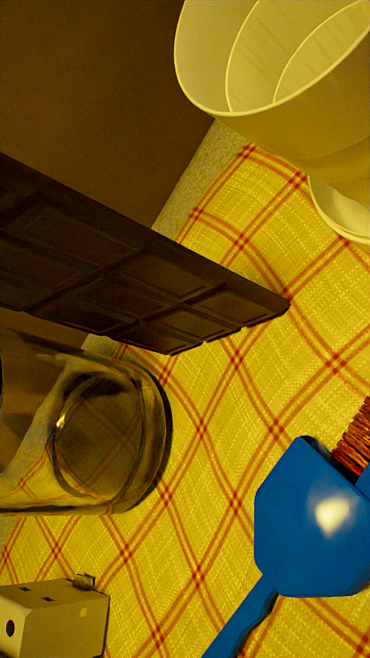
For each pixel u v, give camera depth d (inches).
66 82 13.18
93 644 10.46
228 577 9.32
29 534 12.85
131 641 10.30
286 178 10.36
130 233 7.06
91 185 14.93
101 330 9.71
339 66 5.06
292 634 8.37
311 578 7.81
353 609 7.93
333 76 5.14
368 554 7.39
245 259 10.61
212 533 9.69
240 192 11.08
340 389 8.82
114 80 13.81
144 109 14.66
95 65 13.36
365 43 4.98
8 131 13.01
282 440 9.25
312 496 8.07
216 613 9.26
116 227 6.90
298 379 9.32
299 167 7.13
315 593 7.74
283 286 9.94
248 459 9.57
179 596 9.78
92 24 12.84
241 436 9.73
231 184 11.26
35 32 12.25
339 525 7.73
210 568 9.58
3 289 8.01
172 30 13.99
